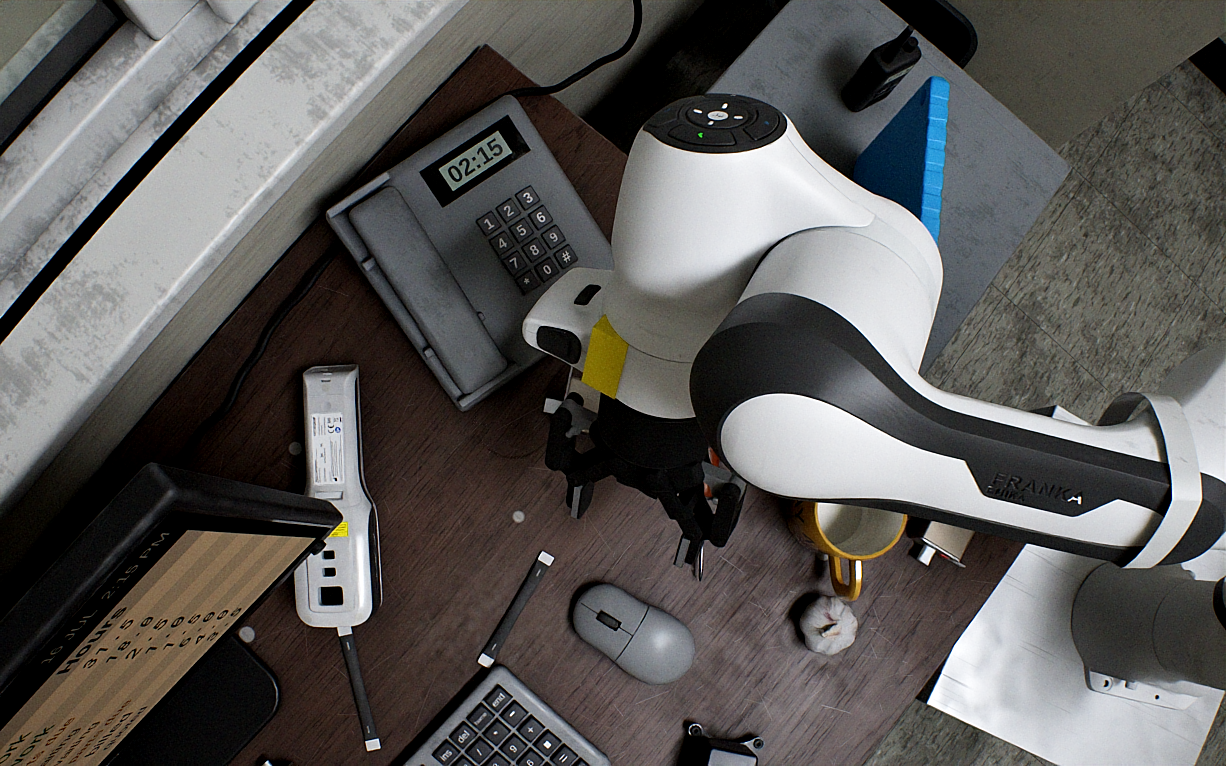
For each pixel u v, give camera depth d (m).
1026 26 1.378
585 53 1.223
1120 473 0.387
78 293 0.565
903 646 0.850
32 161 0.523
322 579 0.762
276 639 0.808
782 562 0.851
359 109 0.615
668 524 0.847
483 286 0.815
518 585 0.831
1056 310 1.675
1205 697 1.068
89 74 0.532
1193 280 1.709
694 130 0.456
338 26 0.599
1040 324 1.669
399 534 0.828
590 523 0.842
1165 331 1.690
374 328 0.847
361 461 0.809
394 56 0.603
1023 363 1.658
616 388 0.561
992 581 0.864
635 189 0.479
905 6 1.450
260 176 0.583
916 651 0.851
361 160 0.863
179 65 0.570
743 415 0.414
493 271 0.816
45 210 0.552
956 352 1.650
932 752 1.563
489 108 0.800
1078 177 1.712
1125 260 1.700
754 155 0.449
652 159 0.464
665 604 0.839
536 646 0.826
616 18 1.223
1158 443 0.395
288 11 0.597
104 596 0.418
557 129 0.882
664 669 0.799
